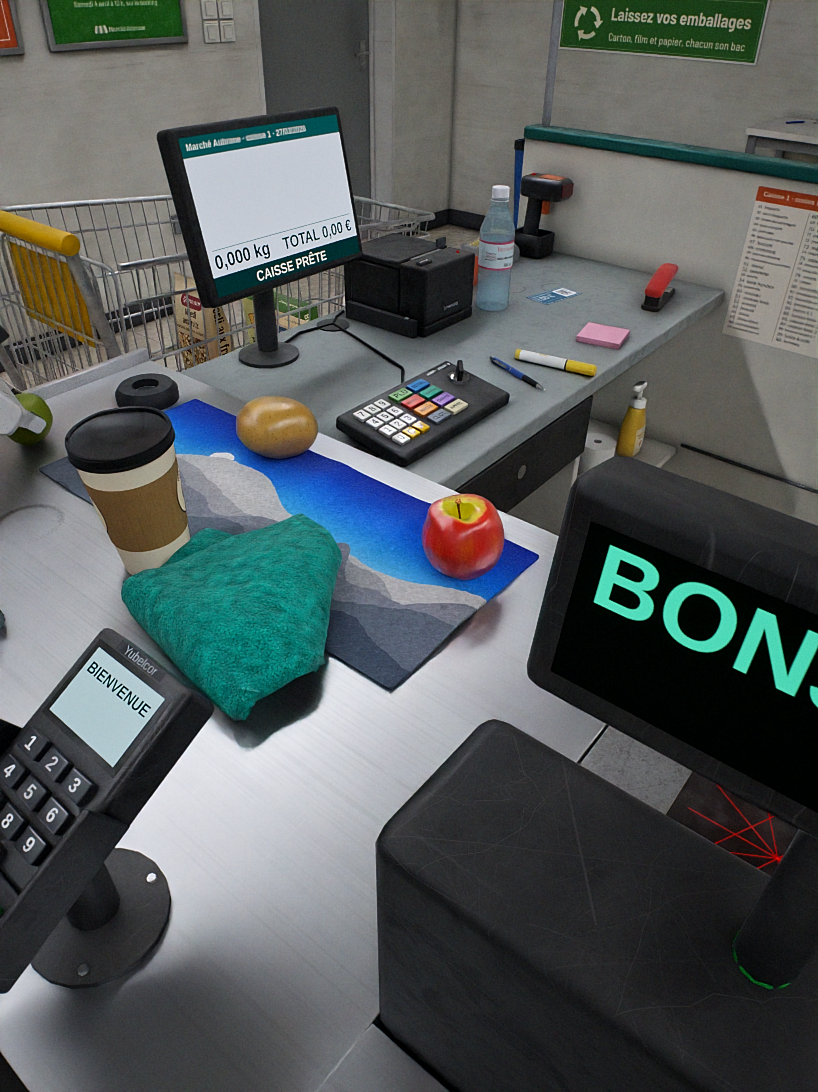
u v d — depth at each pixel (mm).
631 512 194
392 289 1325
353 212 1196
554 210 1731
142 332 3504
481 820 321
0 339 805
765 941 256
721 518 186
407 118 4415
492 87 4468
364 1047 414
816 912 235
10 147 2826
